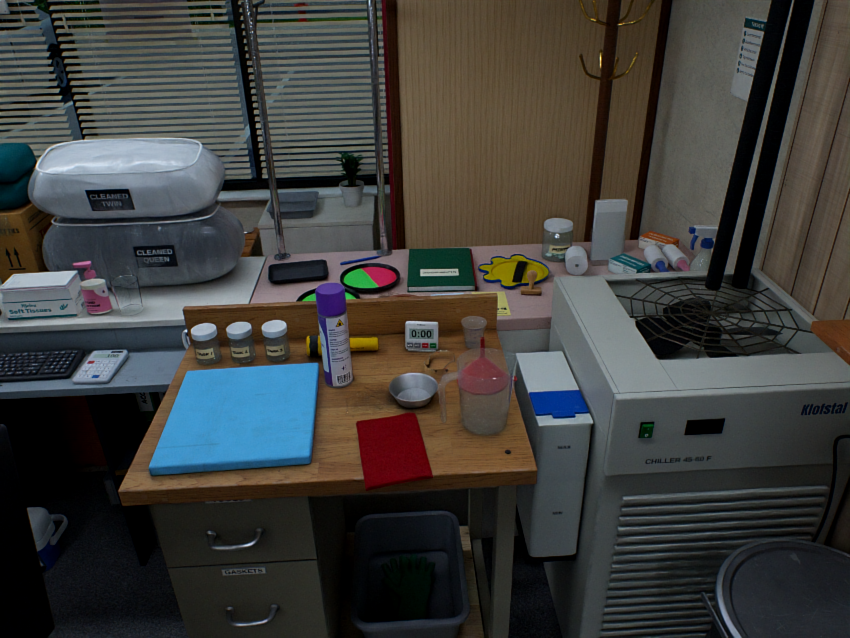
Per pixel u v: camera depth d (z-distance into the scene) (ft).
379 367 5.331
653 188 8.537
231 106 11.252
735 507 4.966
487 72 8.000
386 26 7.939
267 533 4.568
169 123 11.310
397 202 8.702
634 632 5.549
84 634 6.647
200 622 4.968
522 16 7.723
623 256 7.076
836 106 4.958
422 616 5.887
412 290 6.763
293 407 4.755
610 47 7.312
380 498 7.243
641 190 8.794
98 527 7.881
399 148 8.365
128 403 7.093
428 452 4.426
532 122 8.313
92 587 7.138
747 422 4.495
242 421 4.627
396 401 4.929
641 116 8.347
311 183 12.276
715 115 6.817
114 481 6.773
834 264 5.061
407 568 6.347
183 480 4.245
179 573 4.710
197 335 5.279
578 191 8.777
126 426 7.016
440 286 6.742
